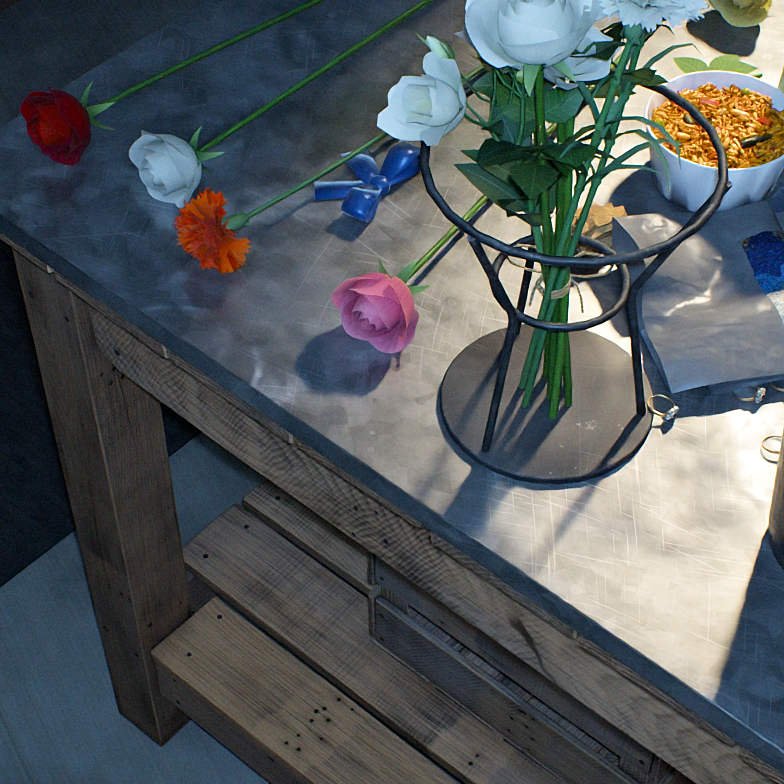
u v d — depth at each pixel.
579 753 1.777
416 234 1.408
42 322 1.586
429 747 1.875
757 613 1.179
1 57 2.942
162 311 1.355
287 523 2.062
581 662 1.314
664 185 1.420
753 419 1.286
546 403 1.284
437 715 1.900
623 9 0.951
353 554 2.034
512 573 1.211
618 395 1.291
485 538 1.219
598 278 1.377
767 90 1.433
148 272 1.381
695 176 1.382
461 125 1.491
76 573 2.281
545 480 1.245
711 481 1.250
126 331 1.503
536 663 1.362
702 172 1.374
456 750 1.873
